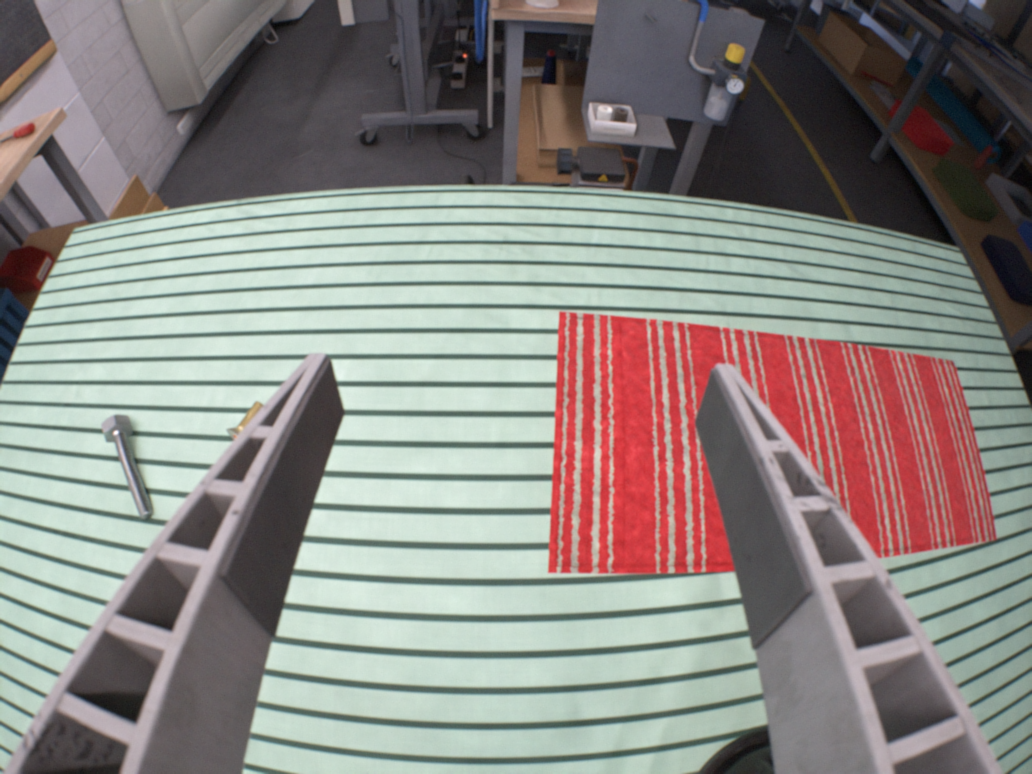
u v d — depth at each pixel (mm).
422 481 494
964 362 598
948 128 2071
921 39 2290
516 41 1043
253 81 2196
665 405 538
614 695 403
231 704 55
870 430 532
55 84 975
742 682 406
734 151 1978
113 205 1442
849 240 697
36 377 523
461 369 554
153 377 533
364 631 423
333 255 626
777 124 2148
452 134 1914
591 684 408
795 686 56
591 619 437
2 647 347
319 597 434
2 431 480
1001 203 1739
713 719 389
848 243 693
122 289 597
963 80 3057
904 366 581
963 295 669
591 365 557
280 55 2341
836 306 626
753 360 571
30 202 1018
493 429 523
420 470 499
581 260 634
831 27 2217
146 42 1370
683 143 1969
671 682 408
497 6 923
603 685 408
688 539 471
